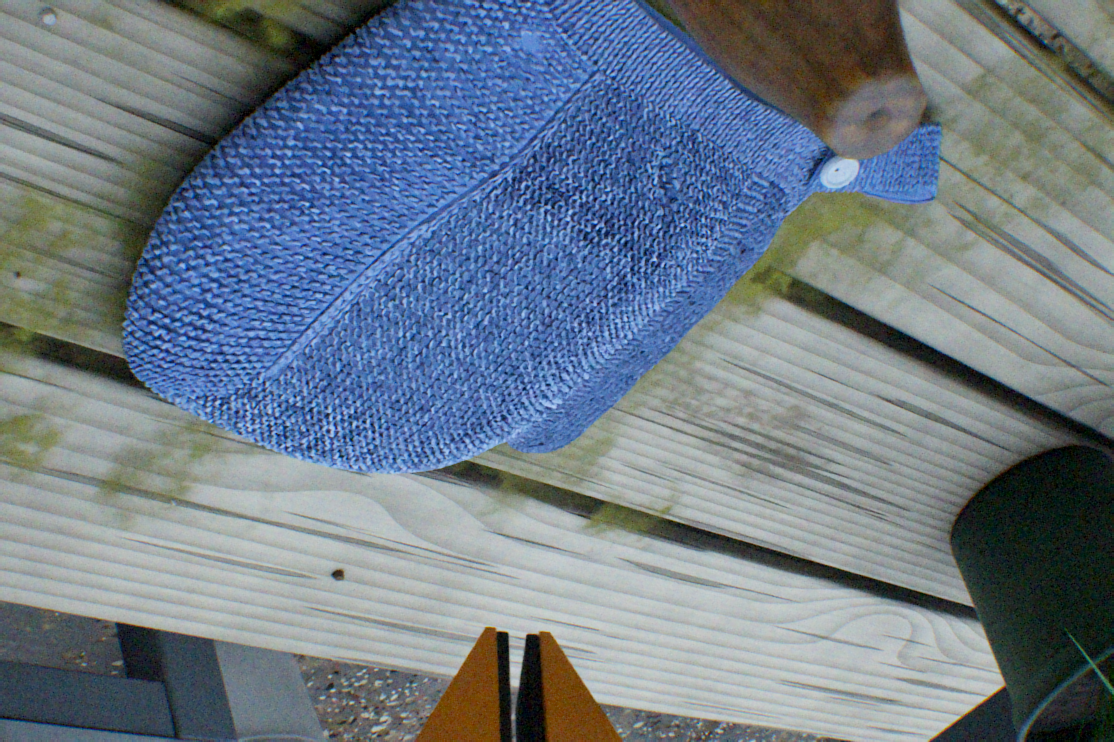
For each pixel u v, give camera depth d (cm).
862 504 57.1
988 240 47.4
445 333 37.8
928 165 41.4
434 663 55.5
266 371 36.9
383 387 38.6
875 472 55.7
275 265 34.7
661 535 54.4
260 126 33.3
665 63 35.6
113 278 36.8
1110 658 55.7
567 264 37.5
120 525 43.9
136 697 70.1
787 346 48.0
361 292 35.9
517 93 34.0
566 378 41.2
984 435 56.4
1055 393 55.8
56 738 65.2
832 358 49.4
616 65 35.0
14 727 64.1
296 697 186.2
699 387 48.1
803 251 44.8
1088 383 56.1
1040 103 43.3
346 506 46.7
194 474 43.3
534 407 42.0
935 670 71.5
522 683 23.8
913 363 51.4
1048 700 53.7
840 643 65.6
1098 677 57.3
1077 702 58.5
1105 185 47.3
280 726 179.9
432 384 39.3
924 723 76.1
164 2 31.8
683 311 42.4
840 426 52.6
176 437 41.8
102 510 43.1
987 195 45.7
